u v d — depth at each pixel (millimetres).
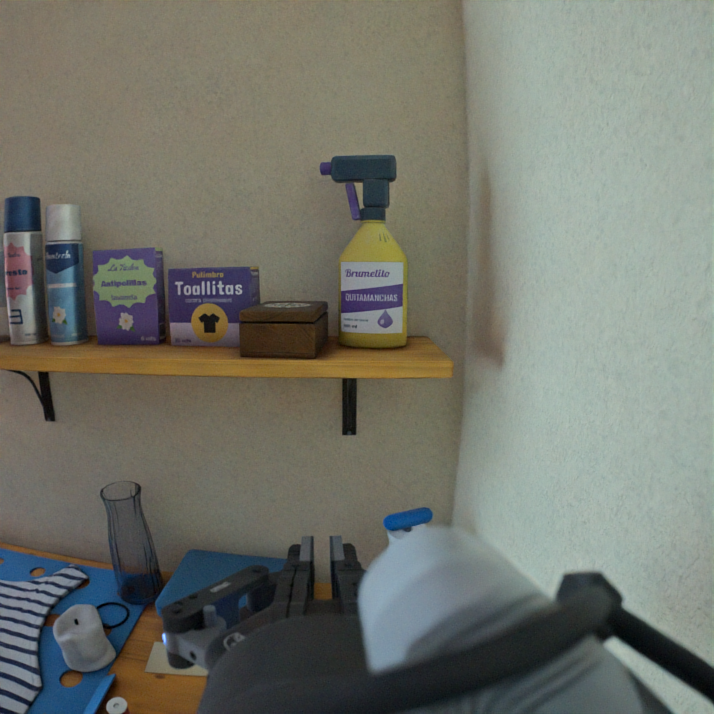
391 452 702
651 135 216
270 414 695
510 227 472
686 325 199
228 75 608
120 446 710
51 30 590
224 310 574
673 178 202
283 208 642
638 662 202
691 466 189
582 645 57
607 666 57
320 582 748
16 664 453
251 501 722
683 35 172
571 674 53
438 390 684
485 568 58
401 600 57
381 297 559
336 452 703
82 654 467
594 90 272
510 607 56
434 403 687
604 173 274
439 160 626
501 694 53
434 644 53
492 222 535
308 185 636
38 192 639
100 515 736
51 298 570
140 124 621
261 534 733
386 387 684
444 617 53
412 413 691
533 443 407
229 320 576
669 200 207
